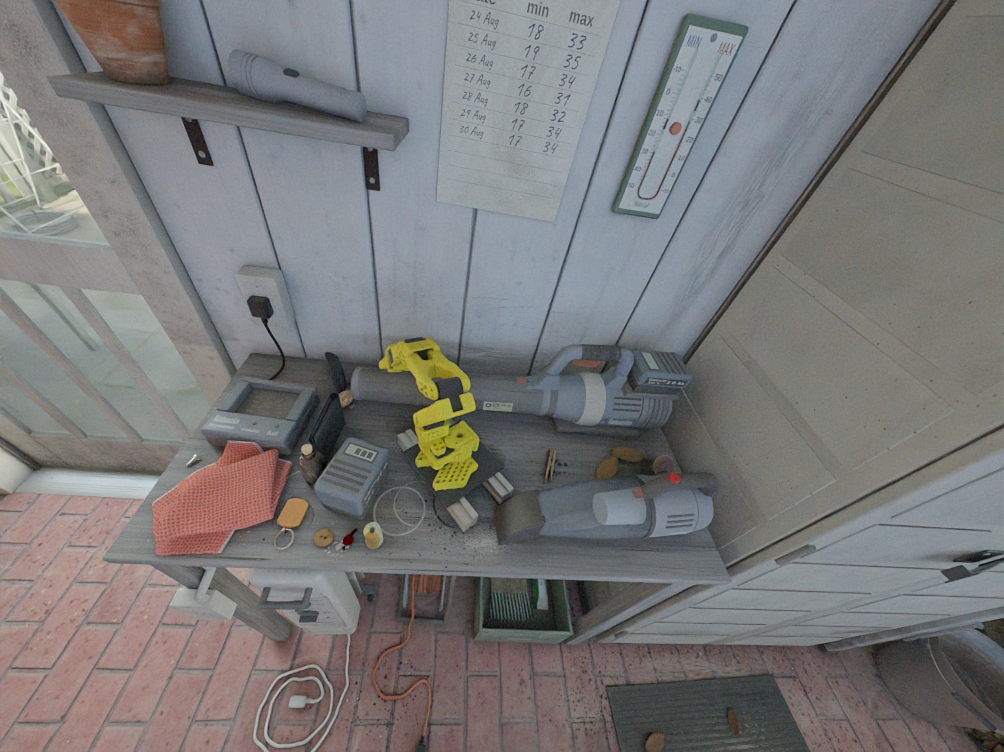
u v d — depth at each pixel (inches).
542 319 29.87
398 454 26.77
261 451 24.75
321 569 21.00
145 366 39.01
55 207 27.11
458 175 21.93
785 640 43.63
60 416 44.17
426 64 18.33
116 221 22.91
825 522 19.72
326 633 39.96
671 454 30.70
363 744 37.19
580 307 29.04
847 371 19.21
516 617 46.25
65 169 20.77
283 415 26.38
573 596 50.32
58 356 37.08
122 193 21.72
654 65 18.43
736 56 18.20
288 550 21.04
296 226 24.18
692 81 18.41
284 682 39.71
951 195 15.82
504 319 29.84
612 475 27.56
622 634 39.20
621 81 19.22
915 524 18.67
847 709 45.51
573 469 28.11
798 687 46.42
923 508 17.01
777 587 26.66
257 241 24.90
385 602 46.50
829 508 19.55
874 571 24.03
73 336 35.97
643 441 31.31
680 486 21.66
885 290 17.85
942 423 15.43
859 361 18.69
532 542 23.49
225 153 21.09
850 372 19.06
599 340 31.55
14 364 38.64
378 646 43.15
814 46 17.96
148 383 40.13
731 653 48.12
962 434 14.80
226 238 24.73
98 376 40.05
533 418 31.36
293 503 22.71
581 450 29.58
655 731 41.08
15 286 31.88
